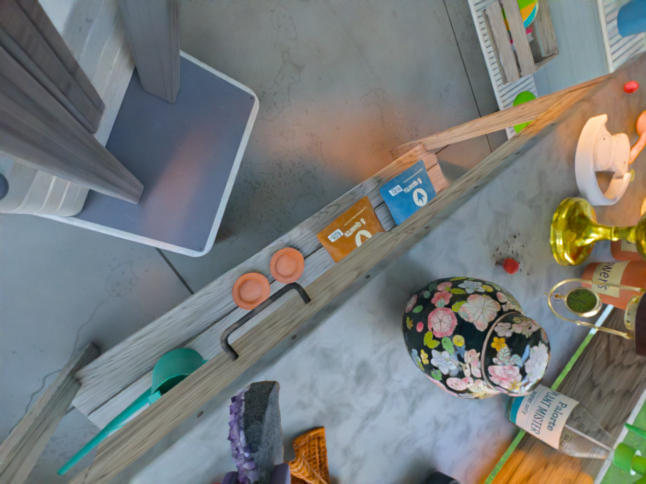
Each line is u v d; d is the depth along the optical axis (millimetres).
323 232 1023
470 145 1720
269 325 419
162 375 771
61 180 586
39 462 938
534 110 871
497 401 513
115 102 734
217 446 299
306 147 1262
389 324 389
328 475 359
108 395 823
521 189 497
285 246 1025
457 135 1116
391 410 402
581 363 619
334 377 356
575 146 563
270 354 336
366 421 384
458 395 319
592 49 1405
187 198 872
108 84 652
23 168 444
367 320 372
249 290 974
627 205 687
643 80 674
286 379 328
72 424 969
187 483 288
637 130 664
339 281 432
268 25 1152
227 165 916
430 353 312
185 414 330
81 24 465
